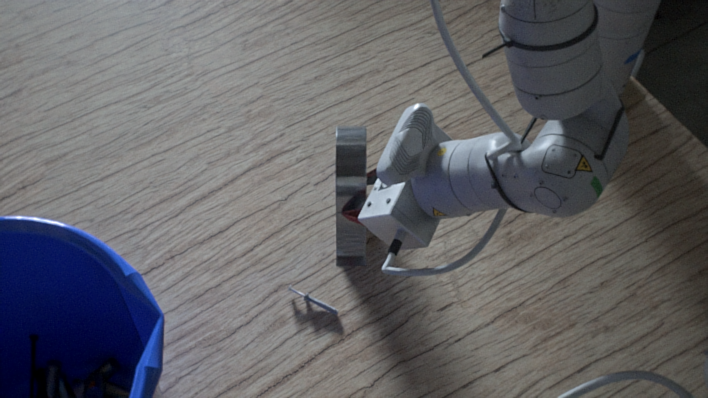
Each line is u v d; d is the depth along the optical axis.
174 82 1.150
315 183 1.059
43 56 1.178
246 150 1.087
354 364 0.930
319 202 1.043
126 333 0.807
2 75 1.161
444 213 0.835
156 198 1.049
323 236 1.017
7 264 0.757
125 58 1.175
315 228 1.023
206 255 1.005
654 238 1.010
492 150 0.732
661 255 0.998
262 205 1.042
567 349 0.936
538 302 0.967
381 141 1.092
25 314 0.826
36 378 0.877
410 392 0.912
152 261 1.002
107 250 0.703
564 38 0.614
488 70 1.155
